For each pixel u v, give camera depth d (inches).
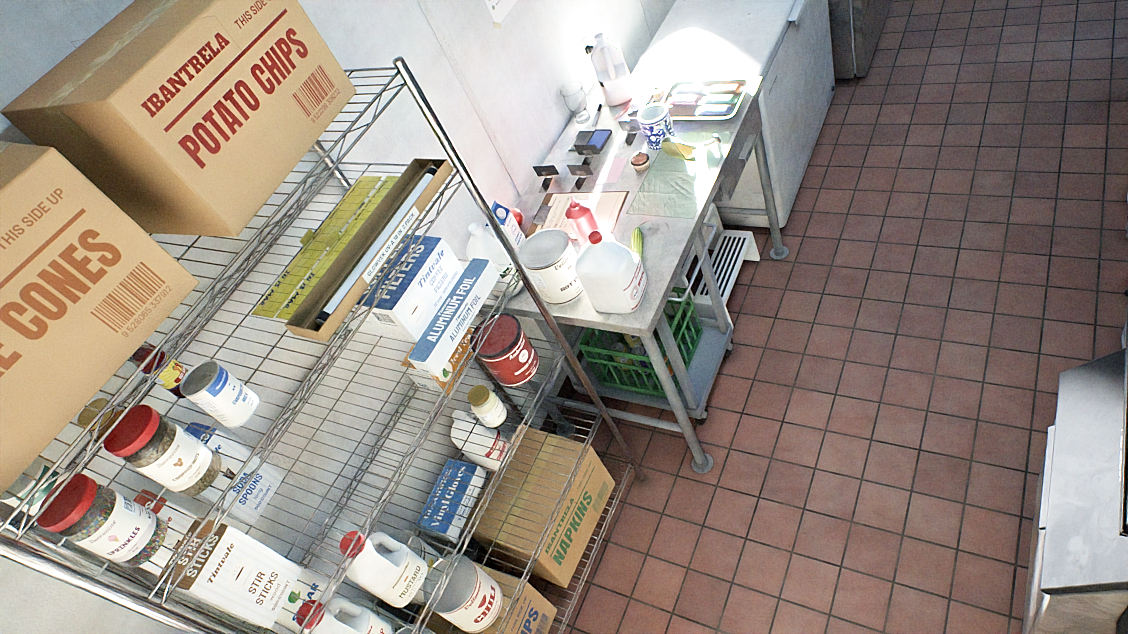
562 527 90.33
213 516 67.03
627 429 113.84
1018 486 89.69
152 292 43.07
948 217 119.63
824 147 140.14
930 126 134.36
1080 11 140.90
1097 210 111.14
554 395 117.02
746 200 126.03
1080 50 134.15
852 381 106.32
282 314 57.87
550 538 88.24
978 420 96.56
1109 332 98.32
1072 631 59.85
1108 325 98.99
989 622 81.58
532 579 103.00
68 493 42.53
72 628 57.53
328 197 73.60
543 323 102.15
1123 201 110.64
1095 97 125.71
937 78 142.11
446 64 85.82
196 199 45.25
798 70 122.62
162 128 42.57
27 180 36.89
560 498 86.37
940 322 107.75
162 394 61.40
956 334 105.64
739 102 97.95
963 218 118.50
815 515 95.64
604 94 107.69
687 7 124.43
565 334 117.53
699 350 111.16
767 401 108.84
